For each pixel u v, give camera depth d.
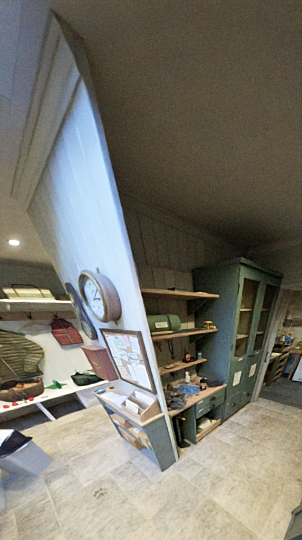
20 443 1.380
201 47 0.376
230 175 0.728
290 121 0.527
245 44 0.373
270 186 0.799
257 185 0.790
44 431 2.158
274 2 0.324
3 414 2.369
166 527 1.150
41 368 2.461
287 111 0.501
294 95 0.464
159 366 1.453
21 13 0.321
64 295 2.096
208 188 0.801
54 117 0.467
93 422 2.314
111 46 0.371
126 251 0.585
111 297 0.727
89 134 0.440
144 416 1.062
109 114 0.496
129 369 1.100
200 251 1.264
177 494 1.359
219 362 1.613
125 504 1.297
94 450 1.829
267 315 1.807
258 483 1.428
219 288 1.221
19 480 1.513
